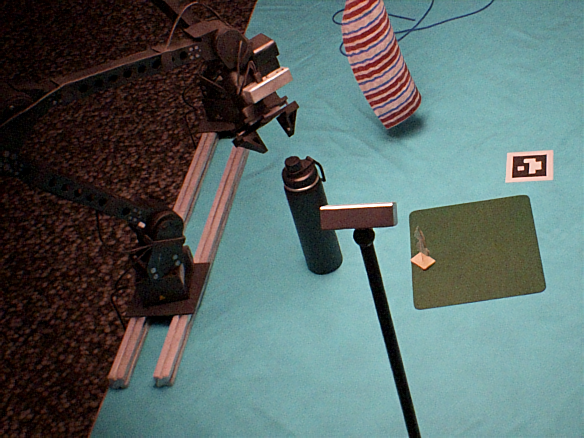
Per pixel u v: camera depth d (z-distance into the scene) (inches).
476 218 88.51
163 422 76.53
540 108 98.99
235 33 78.05
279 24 117.11
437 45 109.57
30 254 139.94
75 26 185.38
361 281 84.77
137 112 162.17
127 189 147.82
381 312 55.99
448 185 92.34
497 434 71.83
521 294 81.25
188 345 81.99
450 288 82.75
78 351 125.23
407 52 109.32
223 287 86.39
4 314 131.81
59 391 120.81
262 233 90.82
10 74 175.91
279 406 76.21
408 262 85.70
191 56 77.07
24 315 131.18
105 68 73.63
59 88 70.99
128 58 74.91
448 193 91.53
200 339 82.30
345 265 86.43
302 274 86.30
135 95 165.89
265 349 80.59
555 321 78.81
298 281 85.74
